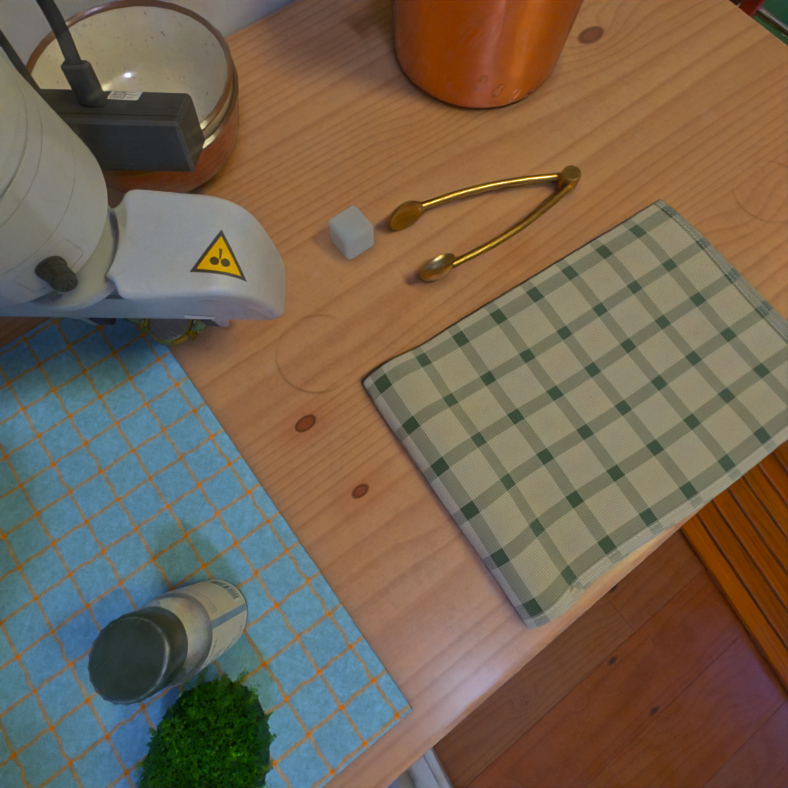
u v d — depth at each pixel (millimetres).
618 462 331
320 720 289
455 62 378
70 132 180
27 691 293
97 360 352
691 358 353
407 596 312
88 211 183
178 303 260
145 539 318
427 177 402
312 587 310
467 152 410
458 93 405
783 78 434
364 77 432
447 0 335
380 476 334
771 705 1106
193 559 314
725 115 422
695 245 377
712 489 325
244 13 442
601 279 370
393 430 337
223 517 322
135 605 306
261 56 438
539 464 331
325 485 332
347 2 457
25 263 169
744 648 1139
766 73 435
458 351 354
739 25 451
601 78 433
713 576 1163
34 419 340
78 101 222
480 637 306
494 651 304
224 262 225
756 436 335
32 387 346
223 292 225
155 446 335
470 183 401
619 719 1097
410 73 417
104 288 228
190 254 222
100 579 311
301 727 288
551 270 374
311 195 397
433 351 352
